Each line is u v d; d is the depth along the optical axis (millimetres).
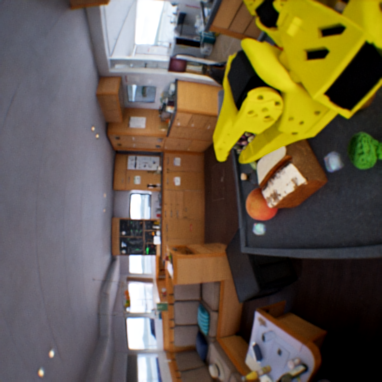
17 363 354
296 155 293
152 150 3868
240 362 1370
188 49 3806
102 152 2962
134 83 2468
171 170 3894
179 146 3711
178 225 3777
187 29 4253
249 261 1385
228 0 722
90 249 2341
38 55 703
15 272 683
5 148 641
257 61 65
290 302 1285
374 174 177
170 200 3810
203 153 4088
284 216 409
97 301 2363
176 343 2237
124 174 3981
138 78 2355
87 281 2059
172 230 3740
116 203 4106
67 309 1302
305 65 53
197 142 3483
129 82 2432
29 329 633
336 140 255
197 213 3888
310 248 302
